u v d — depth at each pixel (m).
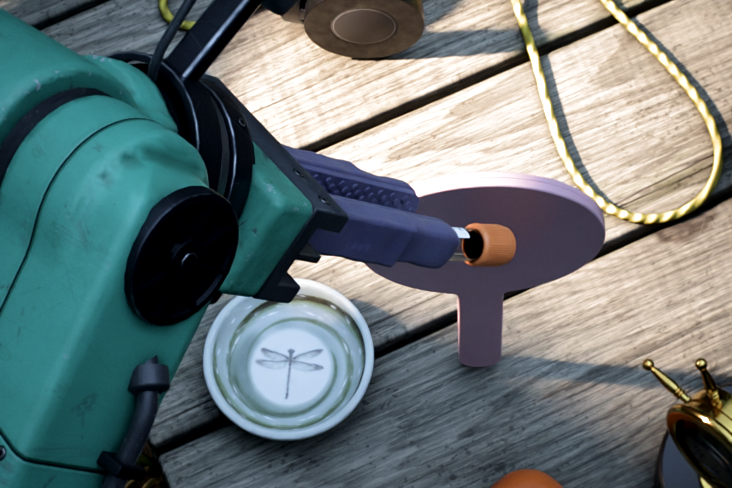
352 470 1.173
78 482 0.595
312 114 1.269
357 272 1.224
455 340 1.203
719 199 1.246
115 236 0.567
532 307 1.210
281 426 1.172
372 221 0.761
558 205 1.011
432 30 1.290
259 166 0.694
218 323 1.189
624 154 1.249
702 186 1.238
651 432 1.175
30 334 0.578
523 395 1.187
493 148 1.254
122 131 0.583
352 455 1.177
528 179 0.996
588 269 1.218
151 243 0.571
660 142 1.251
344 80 1.278
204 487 1.173
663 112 1.259
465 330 1.146
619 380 1.189
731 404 1.005
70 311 0.571
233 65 1.286
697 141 1.250
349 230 0.754
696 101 1.256
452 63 1.280
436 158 1.253
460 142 1.257
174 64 0.675
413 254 0.799
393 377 1.196
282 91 1.276
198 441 1.185
